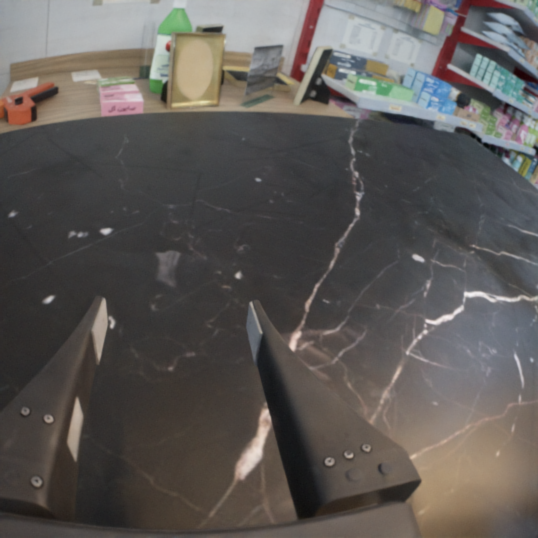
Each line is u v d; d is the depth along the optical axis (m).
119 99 0.684
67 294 0.274
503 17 1.191
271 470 0.214
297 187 0.480
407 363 0.302
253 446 0.223
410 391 0.281
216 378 0.255
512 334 0.363
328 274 0.365
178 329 0.278
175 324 0.281
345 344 0.304
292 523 0.070
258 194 0.445
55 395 0.097
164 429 0.218
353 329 0.318
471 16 1.395
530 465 0.238
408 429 0.254
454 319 0.358
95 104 0.725
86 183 0.390
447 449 0.245
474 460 0.239
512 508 0.206
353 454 0.095
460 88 1.777
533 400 0.295
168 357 0.258
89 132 0.486
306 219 0.428
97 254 0.314
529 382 0.313
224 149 0.519
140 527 0.167
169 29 0.713
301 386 0.121
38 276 0.279
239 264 0.347
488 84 1.422
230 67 1.166
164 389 0.239
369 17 1.232
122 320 0.271
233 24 1.080
